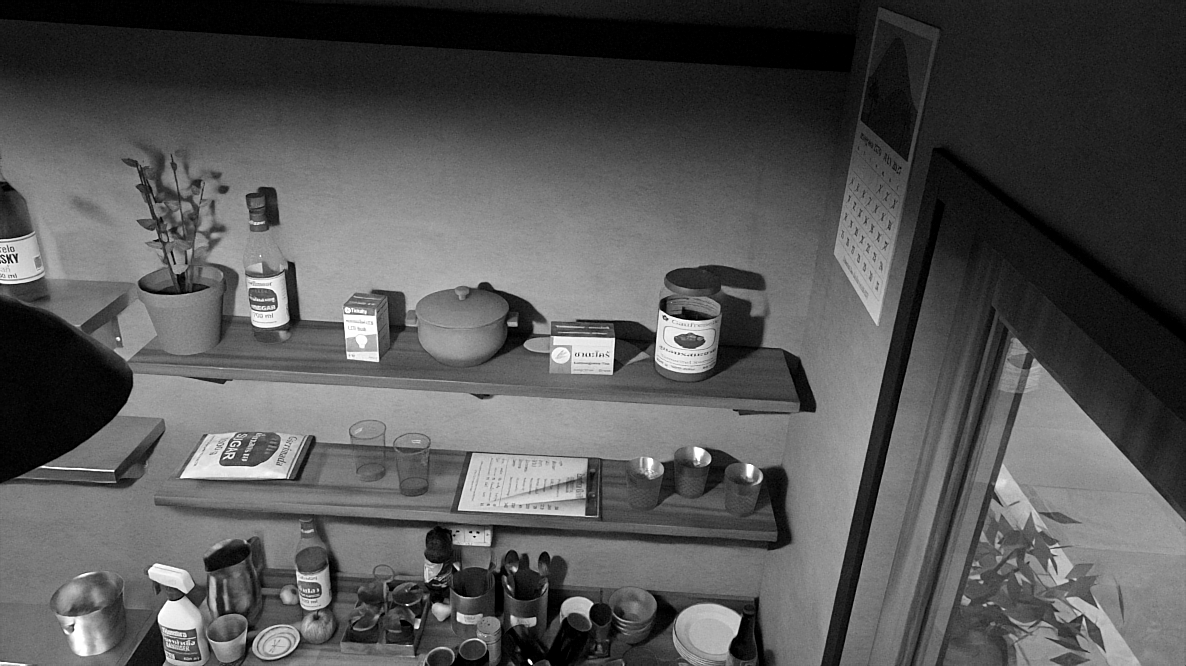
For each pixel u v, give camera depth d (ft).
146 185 4.964
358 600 6.505
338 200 5.473
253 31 5.001
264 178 5.425
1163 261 2.081
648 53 4.993
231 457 5.721
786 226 5.469
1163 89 2.123
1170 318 2.042
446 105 5.200
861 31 4.830
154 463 6.374
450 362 5.267
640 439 6.177
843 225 4.911
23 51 5.134
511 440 6.210
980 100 3.182
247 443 5.854
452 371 5.293
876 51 4.483
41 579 6.874
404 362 5.364
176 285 5.208
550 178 5.375
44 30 5.080
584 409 6.083
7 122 5.318
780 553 6.102
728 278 5.630
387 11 4.934
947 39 3.544
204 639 5.983
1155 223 2.120
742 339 5.817
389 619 6.172
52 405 2.014
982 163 3.130
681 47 4.975
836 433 4.838
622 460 6.242
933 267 3.571
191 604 5.876
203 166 5.402
